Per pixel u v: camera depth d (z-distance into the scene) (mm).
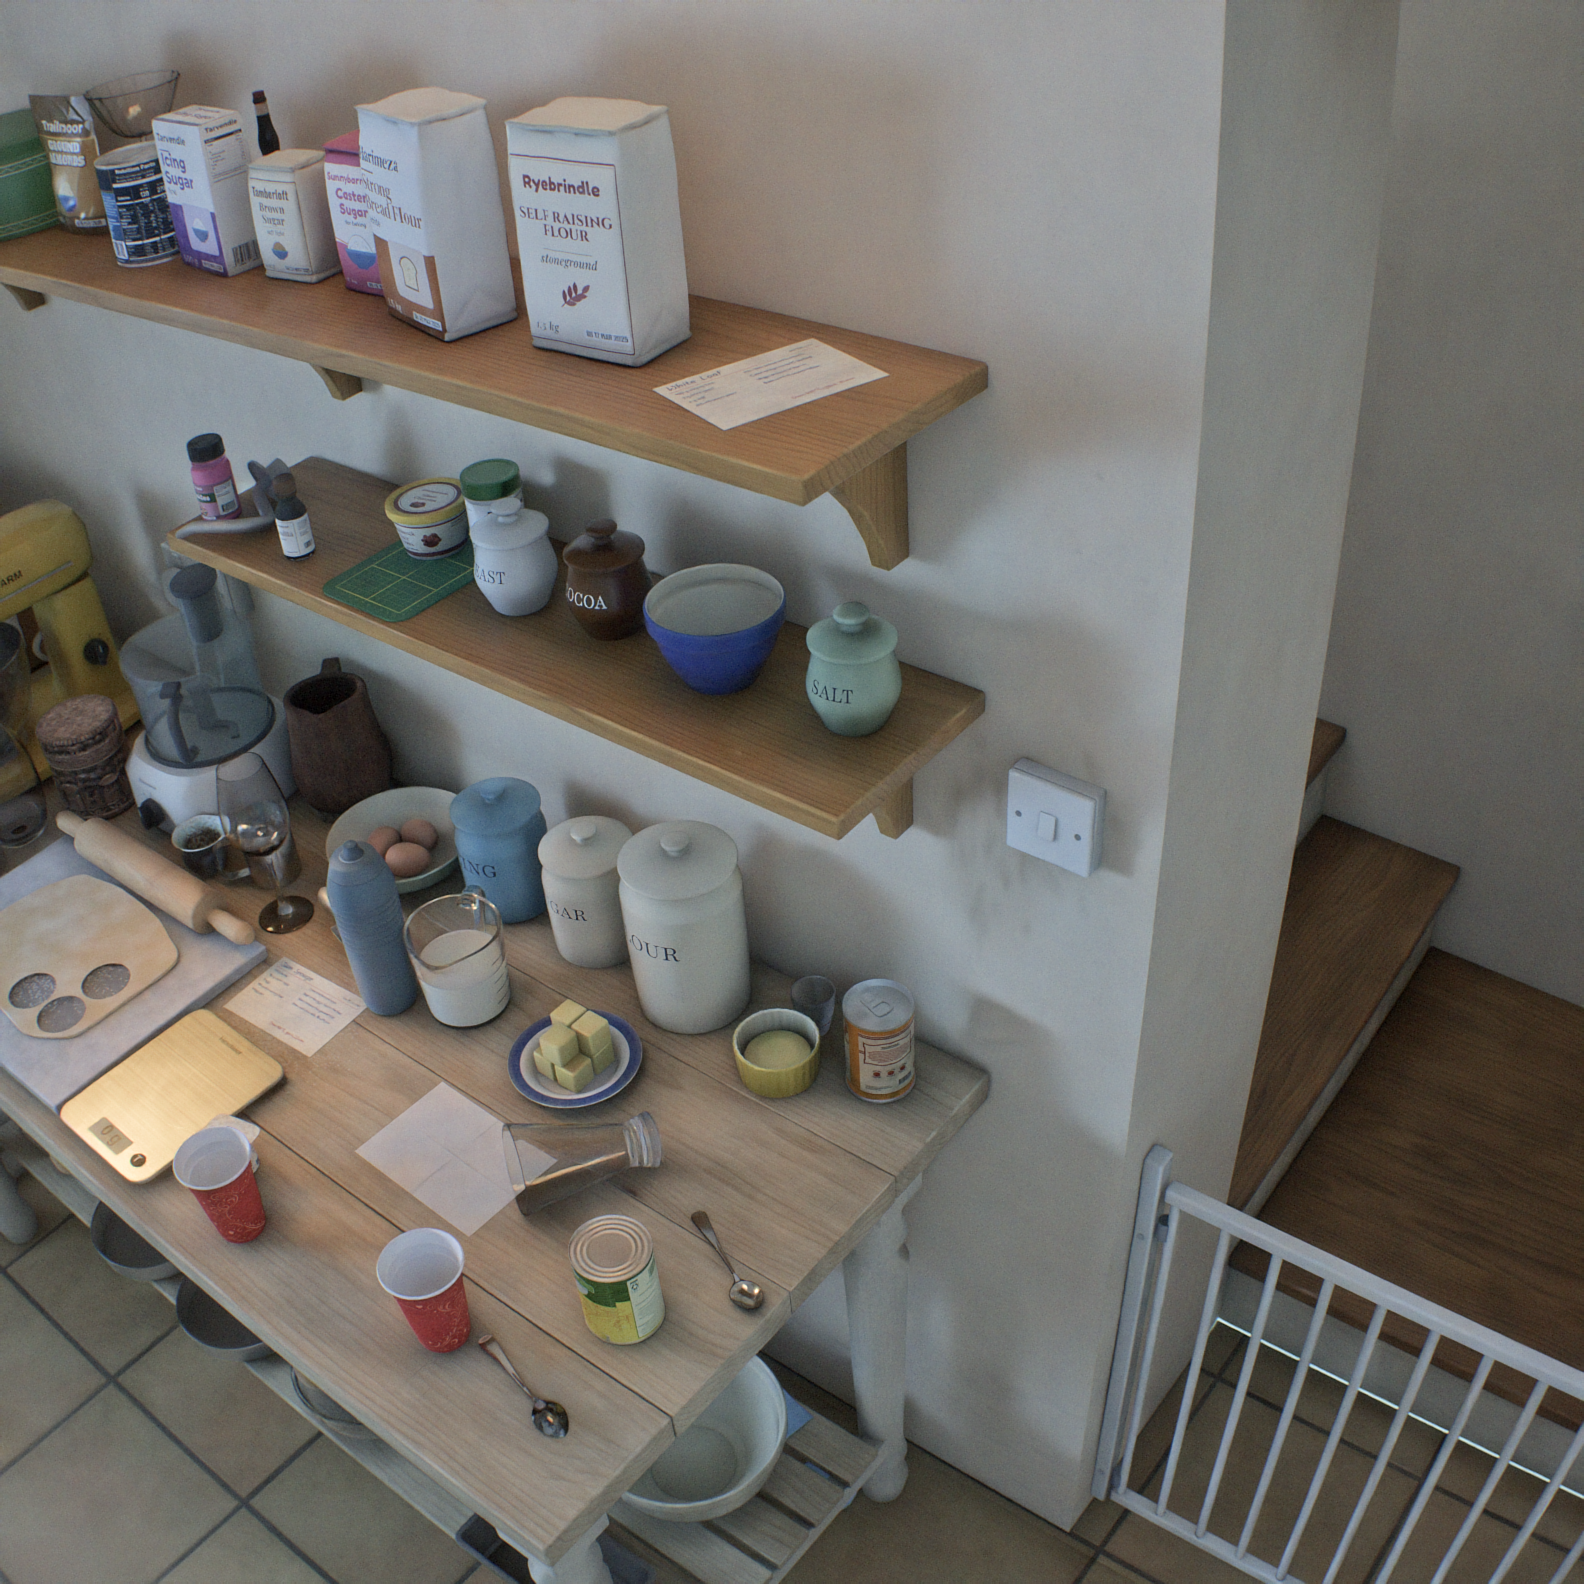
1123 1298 1892
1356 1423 2287
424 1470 1416
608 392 1250
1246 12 1009
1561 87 1915
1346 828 2775
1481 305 2156
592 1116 1707
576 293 1266
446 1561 2202
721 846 1720
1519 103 1963
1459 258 2139
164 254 1616
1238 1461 2258
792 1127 1682
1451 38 1972
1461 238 2121
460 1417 1425
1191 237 1093
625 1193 1625
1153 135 1067
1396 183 2137
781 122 1253
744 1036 1747
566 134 1193
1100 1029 1595
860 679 1358
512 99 1416
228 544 1759
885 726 1415
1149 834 1420
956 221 1207
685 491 1557
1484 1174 2400
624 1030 1777
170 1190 1646
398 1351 1484
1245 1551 2053
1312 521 1455
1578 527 2238
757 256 1345
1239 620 1381
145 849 1990
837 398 1216
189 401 2048
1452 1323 1574
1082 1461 2080
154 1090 1736
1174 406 1178
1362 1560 2111
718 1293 1524
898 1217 1857
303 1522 2254
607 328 1270
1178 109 1045
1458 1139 2459
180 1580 2175
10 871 2083
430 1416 1427
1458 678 2502
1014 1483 2212
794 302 1348
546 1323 1504
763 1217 1592
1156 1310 1878
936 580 1419
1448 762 2594
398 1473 2106
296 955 1926
